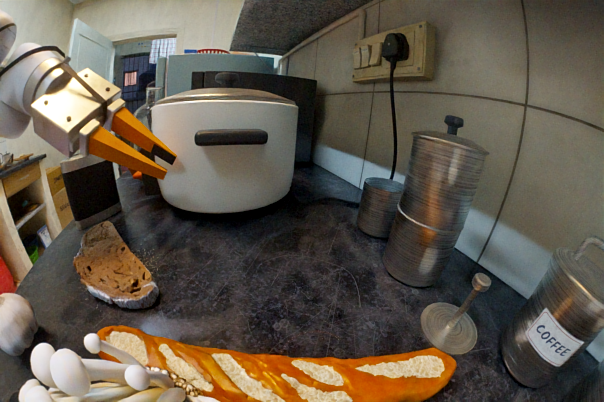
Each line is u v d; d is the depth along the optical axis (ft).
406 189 0.610
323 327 0.488
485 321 0.448
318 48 1.868
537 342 0.212
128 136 0.633
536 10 0.229
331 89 1.763
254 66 3.003
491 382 0.259
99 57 4.244
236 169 0.824
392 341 0.441
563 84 0.275
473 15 0.513
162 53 7.927
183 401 0.197
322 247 0.833
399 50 0.838
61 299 0.347
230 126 0.745
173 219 0.917
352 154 1.603
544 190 0.442
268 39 2.135
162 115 0.721
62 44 3.341
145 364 0.261
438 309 0.519
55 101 0.346
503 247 0.617
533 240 0.488
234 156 0.799
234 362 0.312
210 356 0.307
